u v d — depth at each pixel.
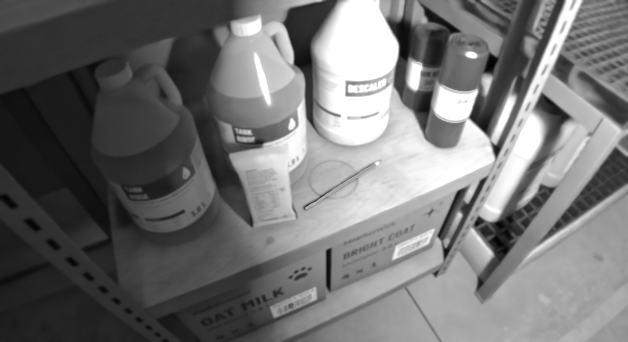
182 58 0.753
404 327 0.996
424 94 0.747
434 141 0.710
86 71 0.662
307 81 0.857
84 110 0.679
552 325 0.977
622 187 1.147
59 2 0.226
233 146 0.570
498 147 0.723
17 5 0.229
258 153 0.479
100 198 0.902
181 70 0.771
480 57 0.556
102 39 0.239
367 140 0.710
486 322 0.996
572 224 1.053
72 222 1.027
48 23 0.213
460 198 1.001
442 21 1.013
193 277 0.544
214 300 0.691
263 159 0.483
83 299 1.030
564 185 0.643
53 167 0.766
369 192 0.649
